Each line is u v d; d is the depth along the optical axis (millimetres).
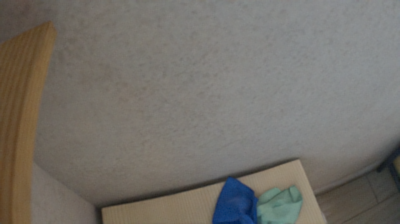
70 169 505
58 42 270
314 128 634
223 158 629
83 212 618
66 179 537
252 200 662
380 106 658
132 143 481
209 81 398
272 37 355
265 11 315
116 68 331
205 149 569
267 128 564
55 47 274
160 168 592
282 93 472
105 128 425
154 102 405
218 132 525
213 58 362
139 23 286
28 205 129
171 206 671
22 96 163
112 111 396
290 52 388
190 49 339
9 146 137
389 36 408
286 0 306
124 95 375
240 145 596
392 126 860
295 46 380
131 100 388
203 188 696
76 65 306
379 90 574
